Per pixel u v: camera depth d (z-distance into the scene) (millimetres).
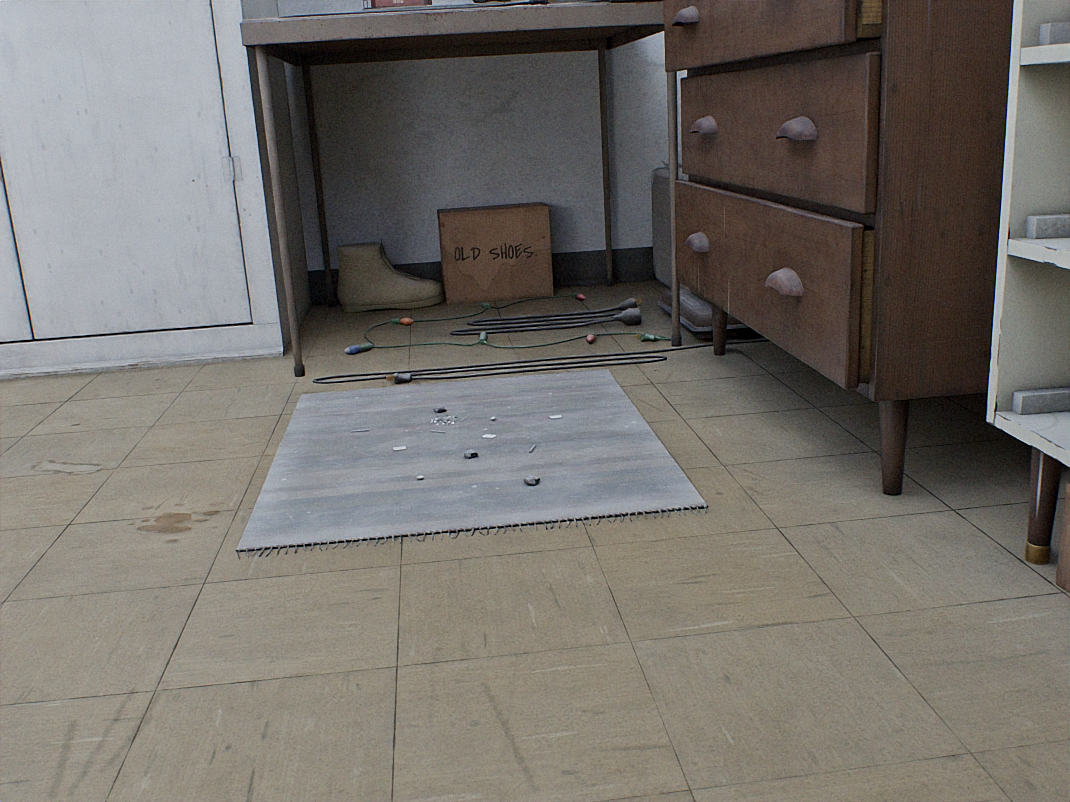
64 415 1891
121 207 2153
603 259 2928
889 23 1100
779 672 915
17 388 2118
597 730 846
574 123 2815
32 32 2037
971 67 1124
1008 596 1025
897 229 1167
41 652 1021
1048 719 821
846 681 895
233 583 1156
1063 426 1022
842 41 1115
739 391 1799
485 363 2100
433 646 995
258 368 2169
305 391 1962
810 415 1642
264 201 2184
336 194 2796
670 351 2113
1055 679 876
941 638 955
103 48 2061
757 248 1516
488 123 2789
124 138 2115
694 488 1349
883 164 1144
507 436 1608
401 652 987
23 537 1321
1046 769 761
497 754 821
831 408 1672
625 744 825
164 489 1471
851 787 756
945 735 810
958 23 1108
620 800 758
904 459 1290
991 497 1274
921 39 1109
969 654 924
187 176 2151
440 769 806
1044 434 1002
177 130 2123
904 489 1317
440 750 831
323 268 2848
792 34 1259
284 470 1508
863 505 1274
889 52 1109
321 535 1264
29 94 2069
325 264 2799
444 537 1251
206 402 1924
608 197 2835
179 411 1874
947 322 1206
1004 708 840
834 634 974
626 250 2928
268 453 1606
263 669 969
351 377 2049
